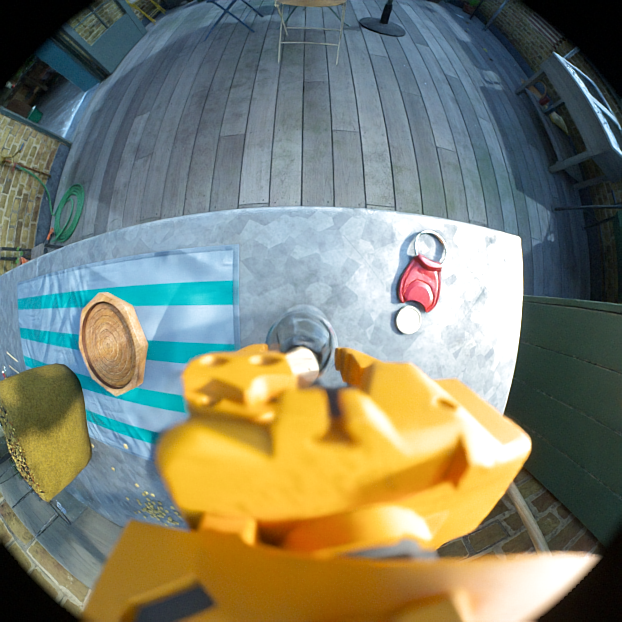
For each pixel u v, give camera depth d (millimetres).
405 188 988
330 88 916
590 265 991
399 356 196
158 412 203
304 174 986
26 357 201
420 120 934
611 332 189
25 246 764
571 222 964
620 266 481
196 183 987
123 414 204
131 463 214
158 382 199
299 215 183
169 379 198
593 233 876
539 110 697
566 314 343
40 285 188
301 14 777
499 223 995
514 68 740
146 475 216
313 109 938
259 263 188
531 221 985
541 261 1012
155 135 941
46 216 918
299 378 93
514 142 914
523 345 514
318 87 916
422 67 862
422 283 185
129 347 185
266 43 848
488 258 185
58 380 163
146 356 196
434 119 928
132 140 938
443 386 52
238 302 190
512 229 996
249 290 190
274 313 192
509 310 191
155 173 974
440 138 945
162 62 837
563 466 246
